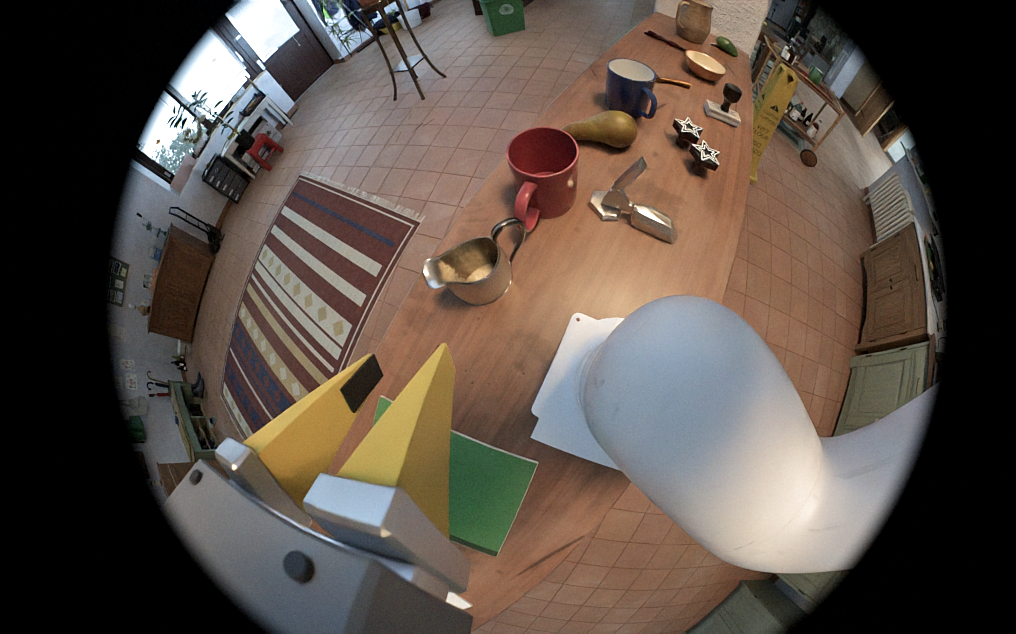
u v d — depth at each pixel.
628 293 0.361
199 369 1.633
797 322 1.192
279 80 1.819
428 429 0.074
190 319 1.658
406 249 1.514
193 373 1.649
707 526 0.069
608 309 0.360
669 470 0.075
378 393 0.366
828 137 1.435
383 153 1.713
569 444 0.261
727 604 0.677
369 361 0.125
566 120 0.430
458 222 0.405
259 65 1.314
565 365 0.278
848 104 1.464
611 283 0.366
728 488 0.064
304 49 1.783
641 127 0.415
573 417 0.267
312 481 0.068
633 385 0.084
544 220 0.392
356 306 1.477
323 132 1.938
